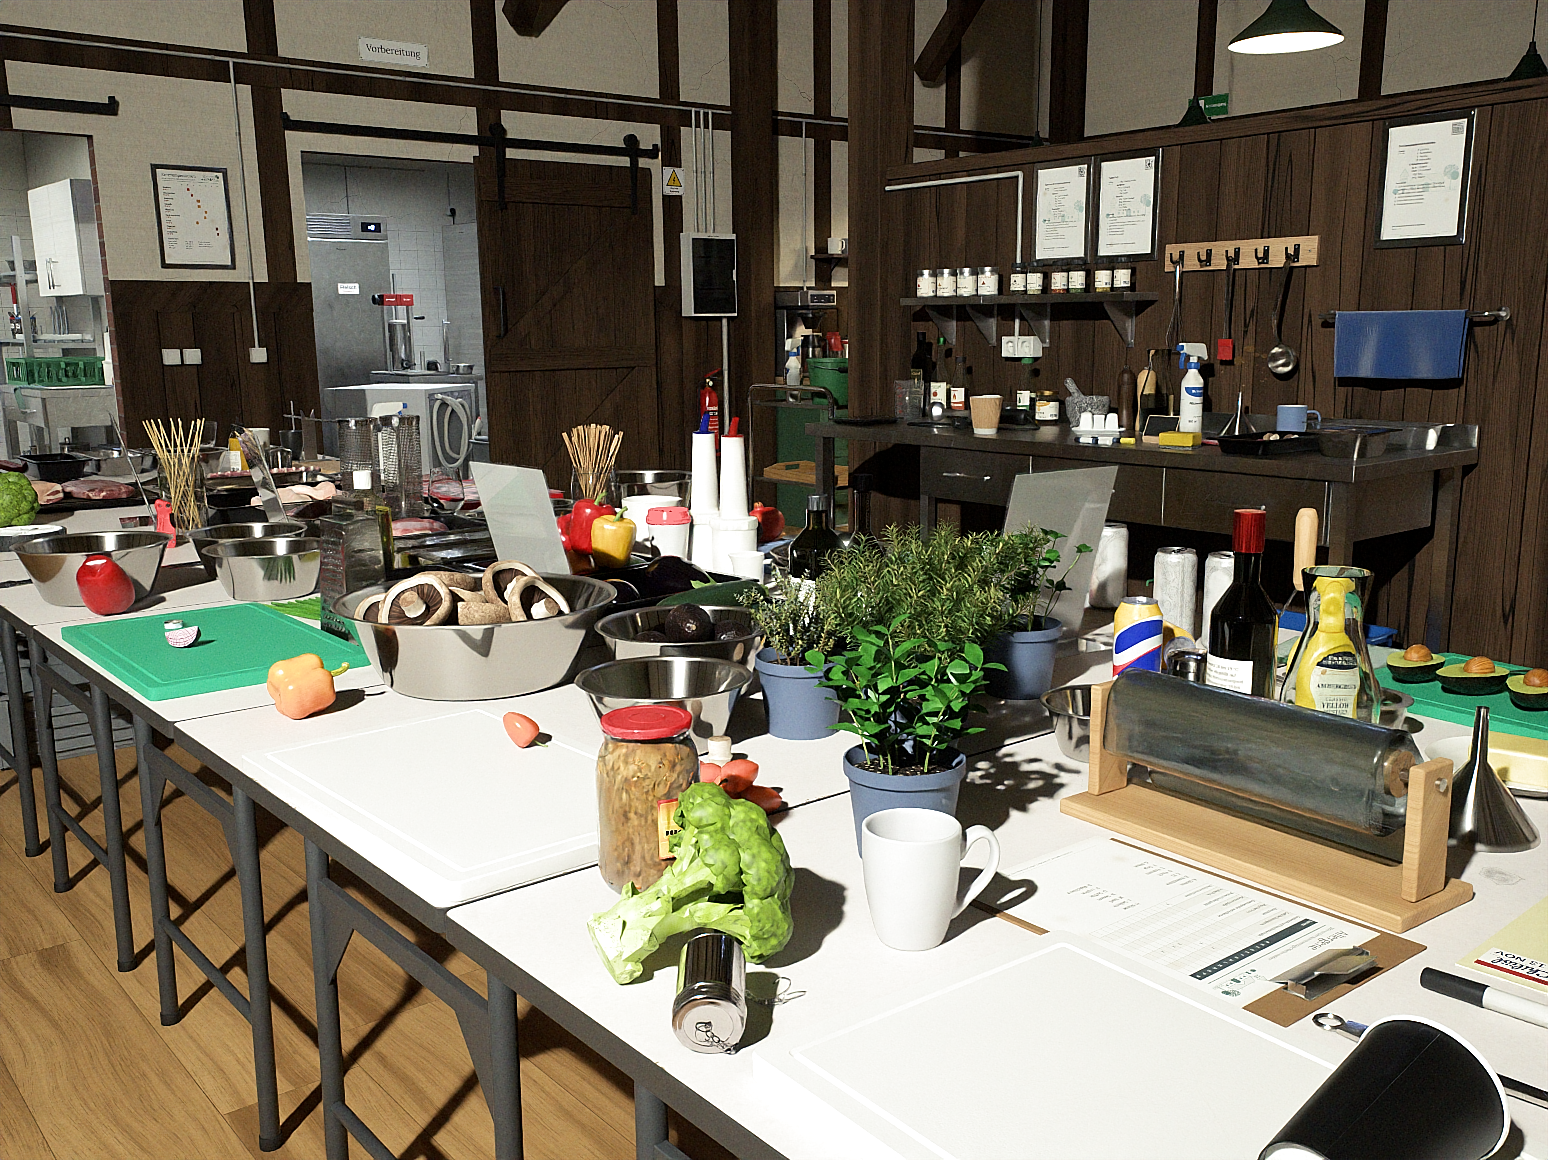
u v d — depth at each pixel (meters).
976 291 4.872
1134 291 4.465
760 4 8.057
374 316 10.398
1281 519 3.493
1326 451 3.508
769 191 8.283
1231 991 1.104
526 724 1.677
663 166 8.009
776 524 3.293
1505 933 1.210
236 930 2.995
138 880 3.272
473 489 4.241
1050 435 4.246
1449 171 3.670
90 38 6.130
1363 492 3.494
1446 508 3.704
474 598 2.019
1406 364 3.749
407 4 6.967
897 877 1.158
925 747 1.348
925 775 1.322
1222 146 4.165
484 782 1.565
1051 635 1.926
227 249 6.588
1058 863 1.359
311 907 1.896
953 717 1.363
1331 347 3.983
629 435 8.075
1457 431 3.706
